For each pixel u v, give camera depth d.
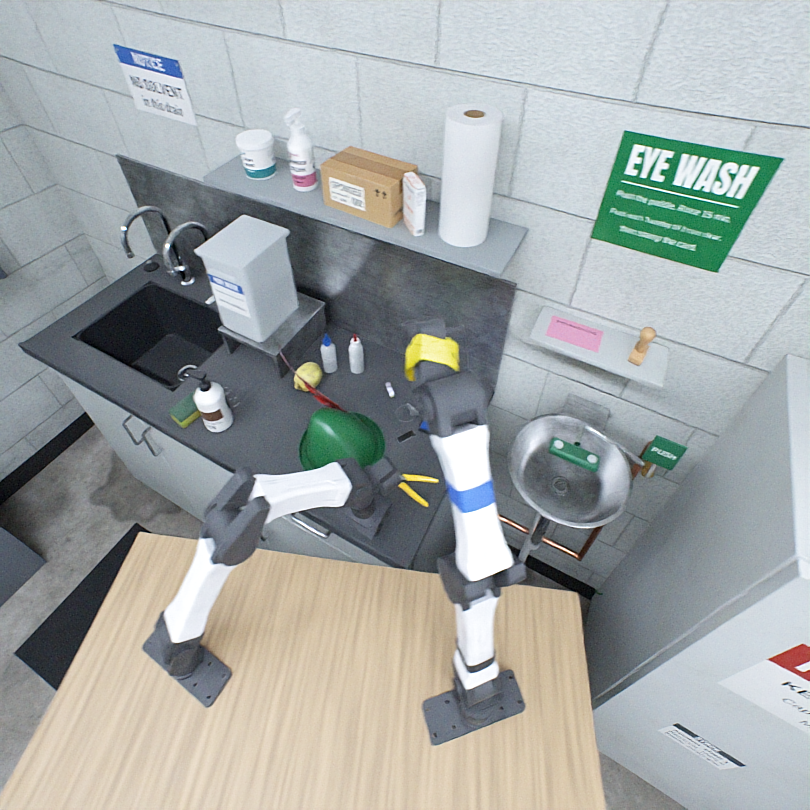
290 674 0.929
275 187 1.180
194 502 1.878
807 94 0.720
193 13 1.148
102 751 0.853
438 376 0.623
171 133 1.444
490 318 1.263
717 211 0.856
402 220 1.079
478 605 0.684
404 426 1.345
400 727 0.874
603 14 0.771
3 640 1.835
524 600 1.021
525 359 1.309
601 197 0.945
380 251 1.307
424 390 0.598
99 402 1.654
